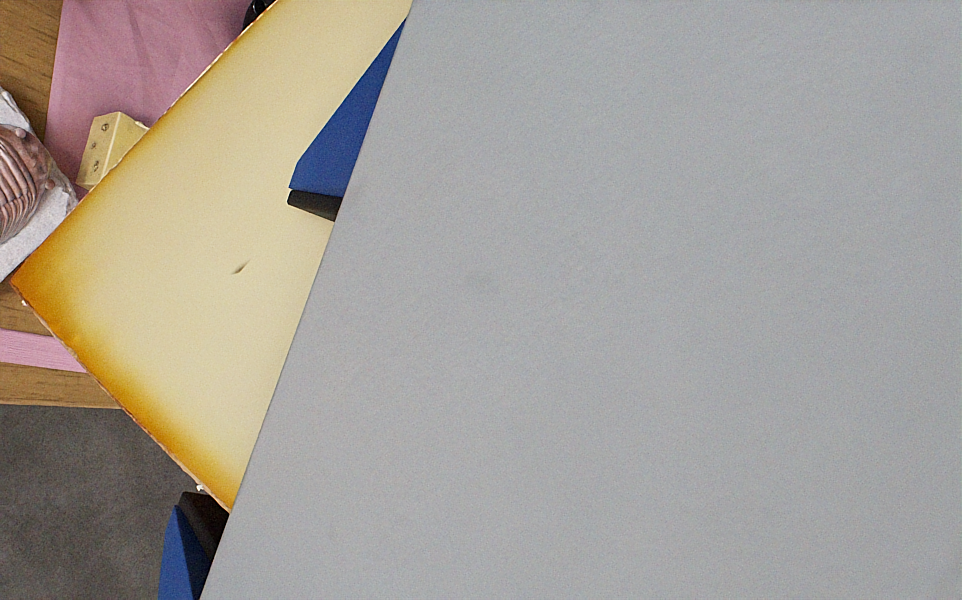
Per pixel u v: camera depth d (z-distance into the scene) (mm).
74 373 405
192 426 101
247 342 106
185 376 107
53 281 137
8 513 1307
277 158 128
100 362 116
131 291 124
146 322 117
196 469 97
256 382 101
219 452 97
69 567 1402
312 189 94
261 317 108
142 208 138
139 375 111
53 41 394
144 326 117
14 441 1317
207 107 151
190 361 108
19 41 379
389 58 79
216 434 99
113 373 114
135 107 436
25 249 361
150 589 1549
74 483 1411
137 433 1525
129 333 117
